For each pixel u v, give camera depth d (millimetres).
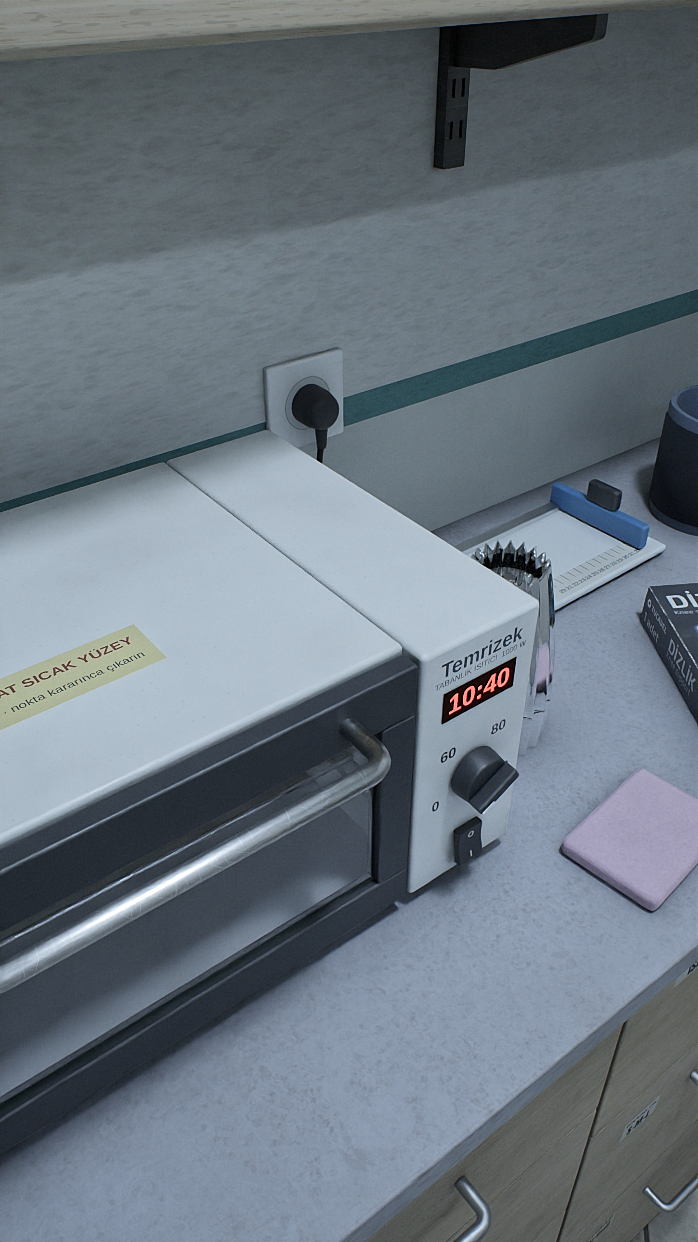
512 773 607
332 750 525
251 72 706
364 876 633
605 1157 879
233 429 851
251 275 788
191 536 642
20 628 560
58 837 436
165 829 473
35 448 746
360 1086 568
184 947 606
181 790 466
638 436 1244
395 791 584
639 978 624
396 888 643
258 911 627
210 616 568
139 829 461
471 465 1071
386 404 948
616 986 620
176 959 599
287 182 767
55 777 463
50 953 405
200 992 565
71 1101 535
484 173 883
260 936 612
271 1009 608
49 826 442
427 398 978
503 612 570
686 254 1122
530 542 1034
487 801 605
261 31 452
